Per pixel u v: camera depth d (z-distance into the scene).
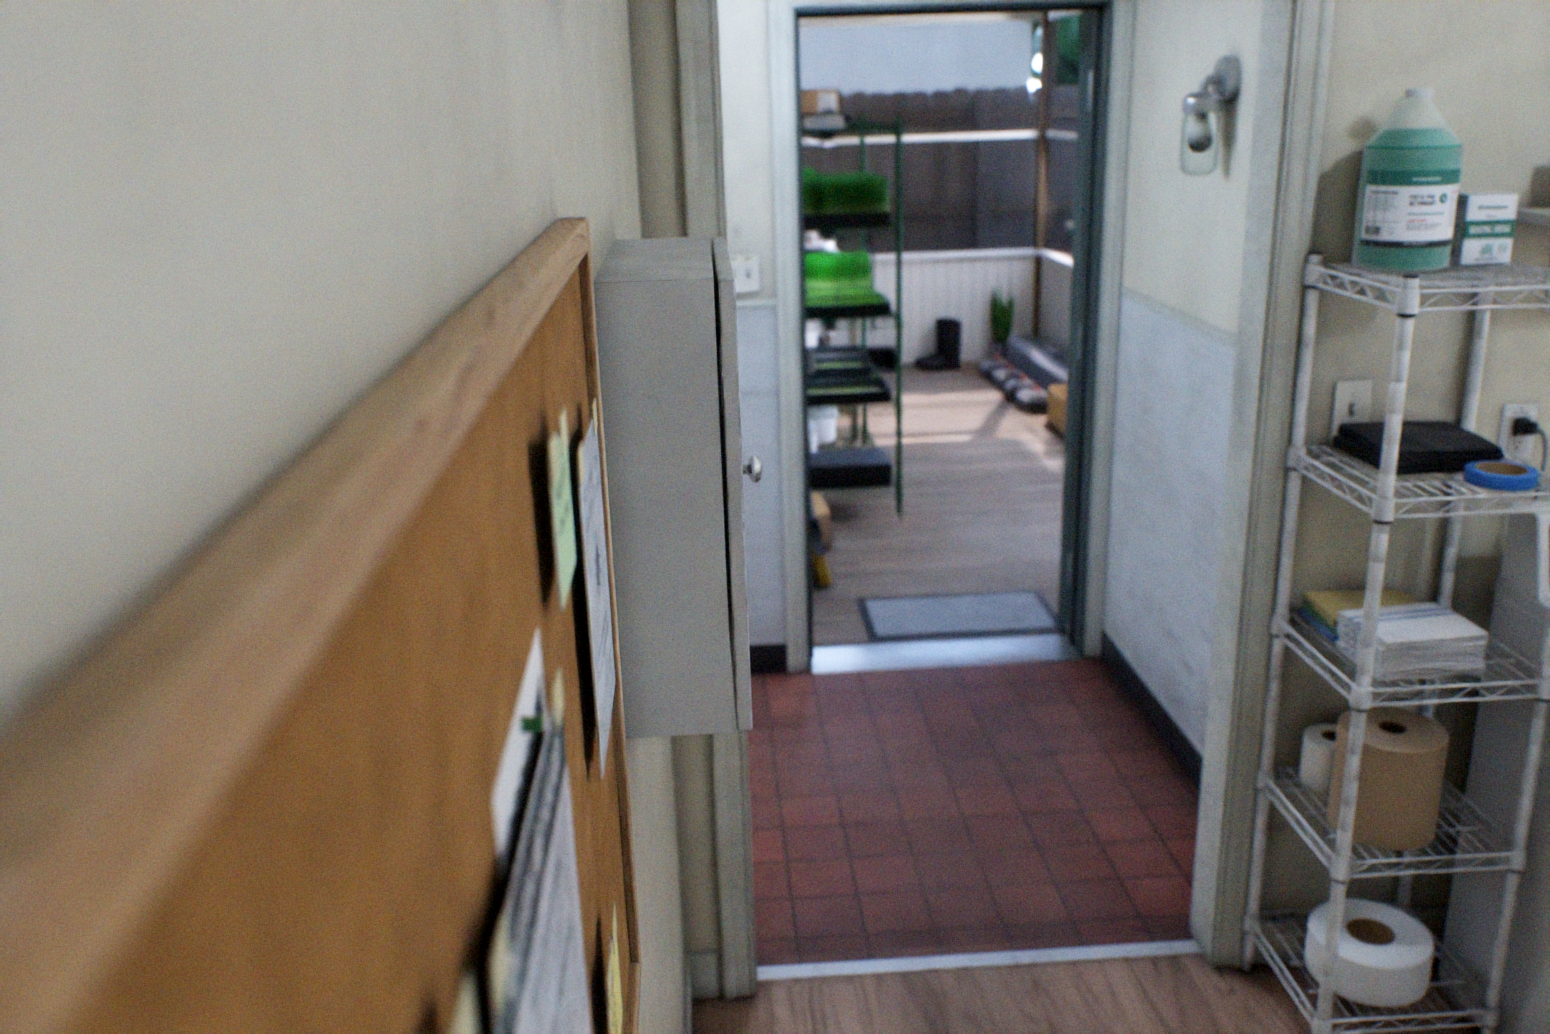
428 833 0.365
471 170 0.569
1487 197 2.235
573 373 0.834
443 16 0.520
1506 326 2.432
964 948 2.905
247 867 0.226
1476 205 2.239
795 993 2.778
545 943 0.518
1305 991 2.734
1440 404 2.471
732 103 3.780
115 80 0.220
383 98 0.412
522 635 0.561
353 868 0.290
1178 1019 2.664
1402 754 2.311
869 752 3.782
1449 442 2.283
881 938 2.949
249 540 0.246
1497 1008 2.460
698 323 1.203
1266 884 2.774
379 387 0.377
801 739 3.871
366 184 0.386
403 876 0.335
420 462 0.340
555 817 0.567
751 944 2.737
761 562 4.212
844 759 3.747
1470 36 2.270
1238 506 2.560
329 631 0.254
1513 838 2.358
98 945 0.155
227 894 0.216
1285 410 2.443
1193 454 3.457
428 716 0.372
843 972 2.834
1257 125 2.393
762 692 4.184
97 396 0.208
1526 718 2.388
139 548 0.221
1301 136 2.296
